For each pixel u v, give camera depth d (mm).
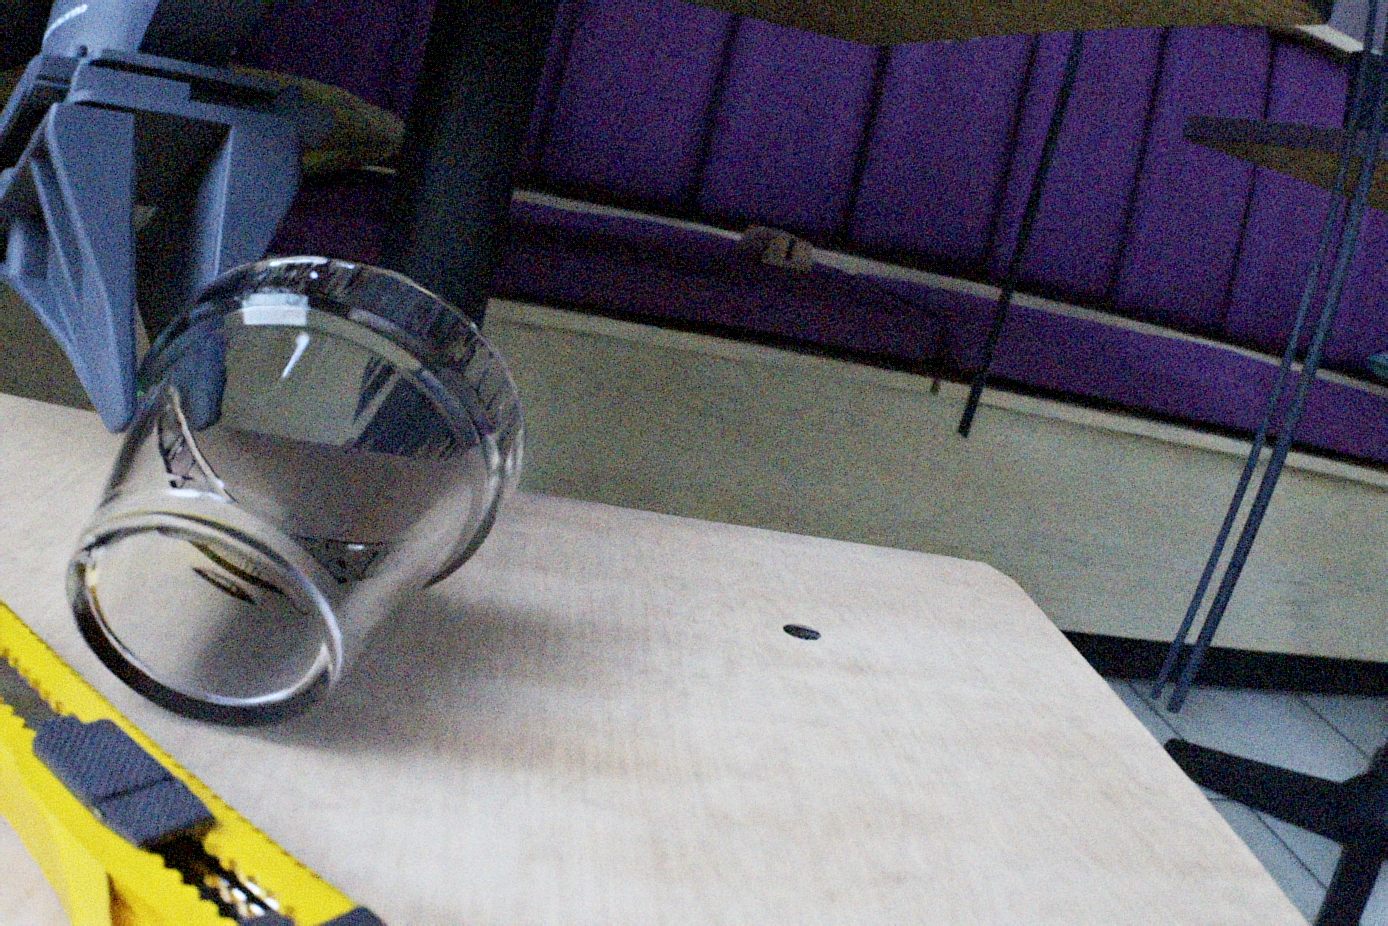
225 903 139
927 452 1234
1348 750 1342
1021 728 273
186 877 141
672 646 282
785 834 210
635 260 1105
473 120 684
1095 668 1440
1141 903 204
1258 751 1298
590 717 239
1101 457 1269
